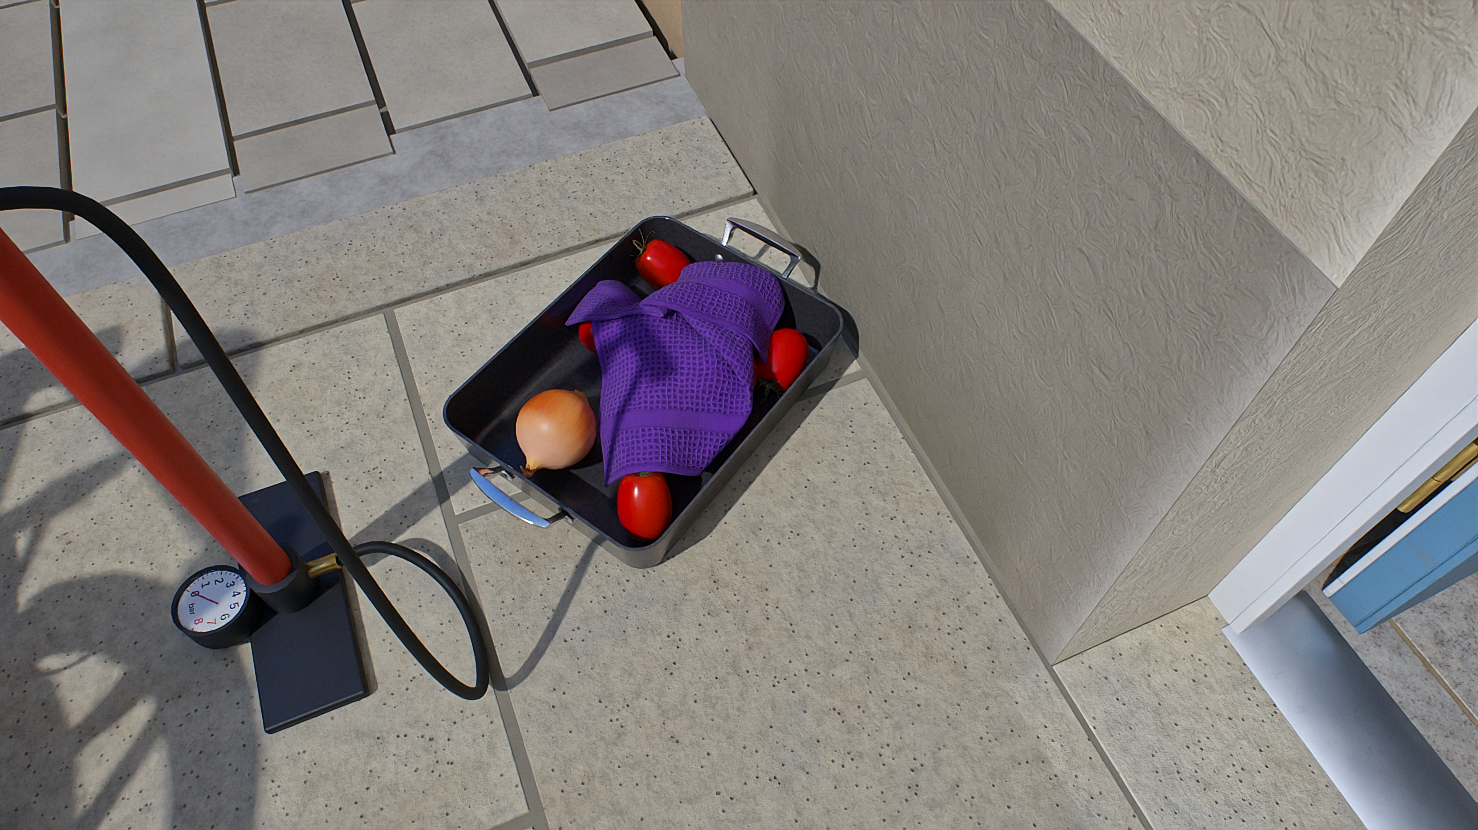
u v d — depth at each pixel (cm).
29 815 82.8
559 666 89.9
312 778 84.4
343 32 142.9
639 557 90.5
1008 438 82.7
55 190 49.6
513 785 84.0
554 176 124.8
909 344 95.4
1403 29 39.6
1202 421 58.9
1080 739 86.1
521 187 123.7
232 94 135.2
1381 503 70.4
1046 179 65.4
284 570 87.8
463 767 84.9
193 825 82.3
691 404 96.5
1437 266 49.7
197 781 84.3
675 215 121.5
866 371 108.5
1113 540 72.6
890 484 100.4
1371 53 41.2
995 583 94.5
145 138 130.6
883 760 85.2
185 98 135.1
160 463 70.6
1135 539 69.8
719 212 122.0
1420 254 47.5
